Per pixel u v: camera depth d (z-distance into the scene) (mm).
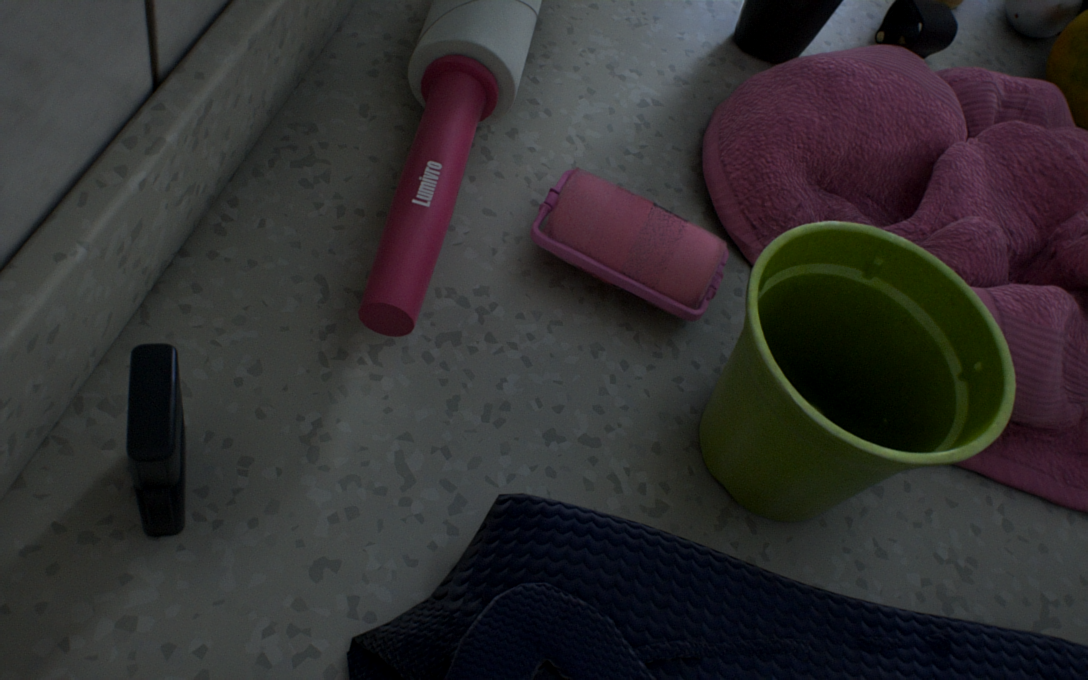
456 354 372
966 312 336
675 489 363
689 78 503
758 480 344
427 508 334
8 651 277
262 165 399
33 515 299
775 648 287
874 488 386
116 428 321
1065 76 548
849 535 371
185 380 337
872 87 438
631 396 381
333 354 358
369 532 324
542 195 430
